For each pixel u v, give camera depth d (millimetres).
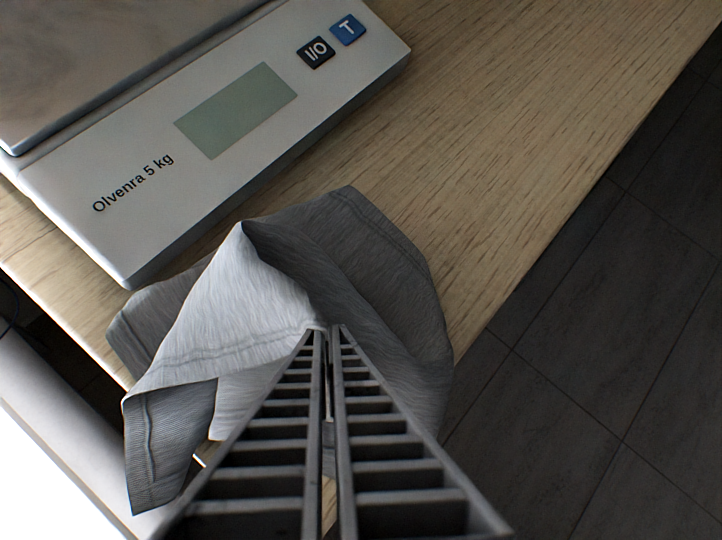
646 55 319
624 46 319
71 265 207
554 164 271
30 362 819
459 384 1149
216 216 216
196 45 230
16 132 193
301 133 232
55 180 195
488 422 1125
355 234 215
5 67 204
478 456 1092
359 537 77
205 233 223
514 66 296
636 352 1256
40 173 194
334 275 191
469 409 1130
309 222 210
